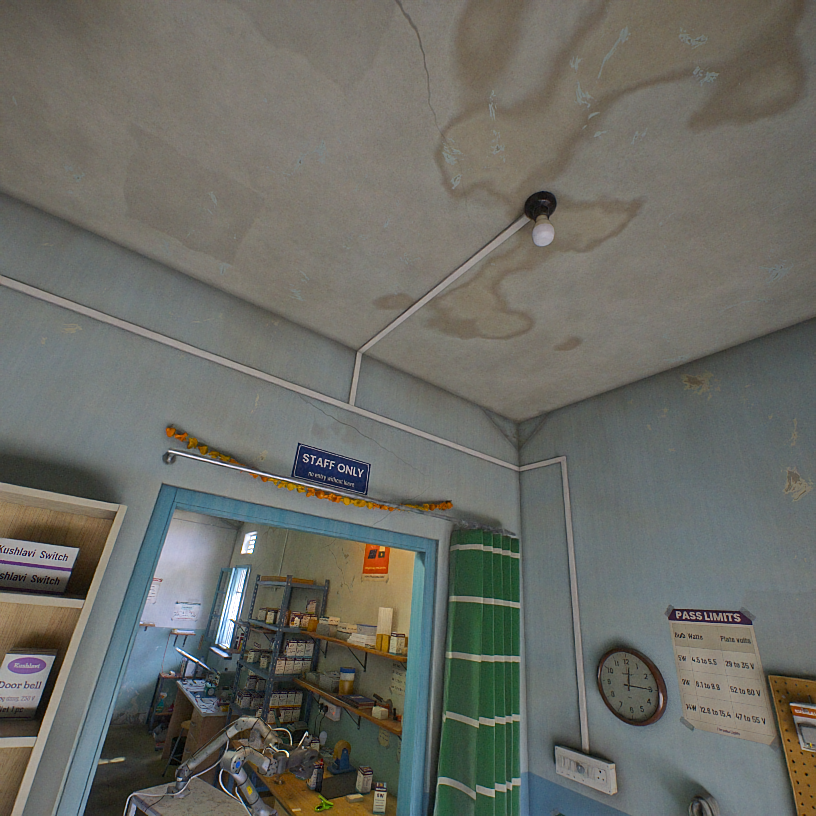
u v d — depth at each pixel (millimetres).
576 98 904
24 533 1045
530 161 1045
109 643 1094
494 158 1047
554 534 2047
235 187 1185
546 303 1522
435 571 1824
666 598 1559
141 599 1178
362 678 2919
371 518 1695
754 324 1520
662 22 768
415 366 2005
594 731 1608
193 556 6381
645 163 1021
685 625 1480
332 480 1641
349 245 1351
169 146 1084
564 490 2068
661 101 892
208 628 6099
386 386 1964
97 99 984
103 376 1276
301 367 1717
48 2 810
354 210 1226
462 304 1568
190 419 1393
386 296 1563
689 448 1665
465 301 1551
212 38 855
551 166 1052
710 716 1336
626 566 1718
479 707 1493
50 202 1279
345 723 2910
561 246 1281
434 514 1752
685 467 1654
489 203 1167
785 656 1239
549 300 1506
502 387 2120
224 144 1069
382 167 1095
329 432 1702
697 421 1672
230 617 6053
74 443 1180
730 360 1641
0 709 851
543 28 797
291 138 1042
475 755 1432
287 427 1597
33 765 777
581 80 872
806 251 1206
